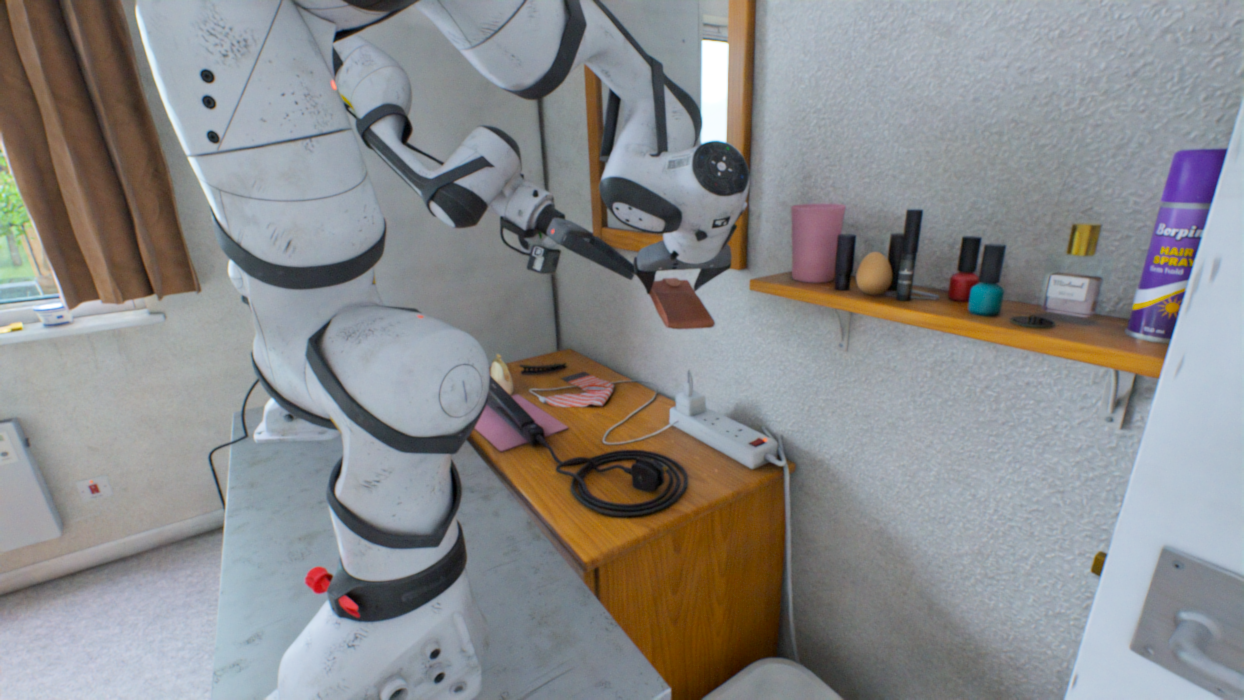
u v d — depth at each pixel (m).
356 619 0.507
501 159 0.909
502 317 1.597
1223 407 0.389
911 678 0.898
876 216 0.784
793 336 0.955
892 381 0.816
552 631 0.623
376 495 0.475
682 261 0.837
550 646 0.603
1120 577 0.461
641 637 0.869
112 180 1.772
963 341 0.720
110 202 1.769
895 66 0.720
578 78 1.347
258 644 0.619
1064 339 0.517
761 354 1.027
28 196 1.624
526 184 0.988
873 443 0.866
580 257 1.524
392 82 0.906
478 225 1.492
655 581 0.855
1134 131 0.543
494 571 0.719
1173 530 0.425
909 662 0.895
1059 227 0.610
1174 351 0.404
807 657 1.095
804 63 0.828
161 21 0.333
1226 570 0.404
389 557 0.502
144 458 2.063
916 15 0.686
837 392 0.903
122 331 1.938
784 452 1.030
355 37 0.913
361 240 0.425
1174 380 0.407
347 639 0.503
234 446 1.079
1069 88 0.578
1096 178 0.575
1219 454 0.395
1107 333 0.530
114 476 2.026
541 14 0.484
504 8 0.466
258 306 0.435
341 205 0.403
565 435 1.101
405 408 0.408
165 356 2.023
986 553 0.753
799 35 0.826
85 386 1.919
